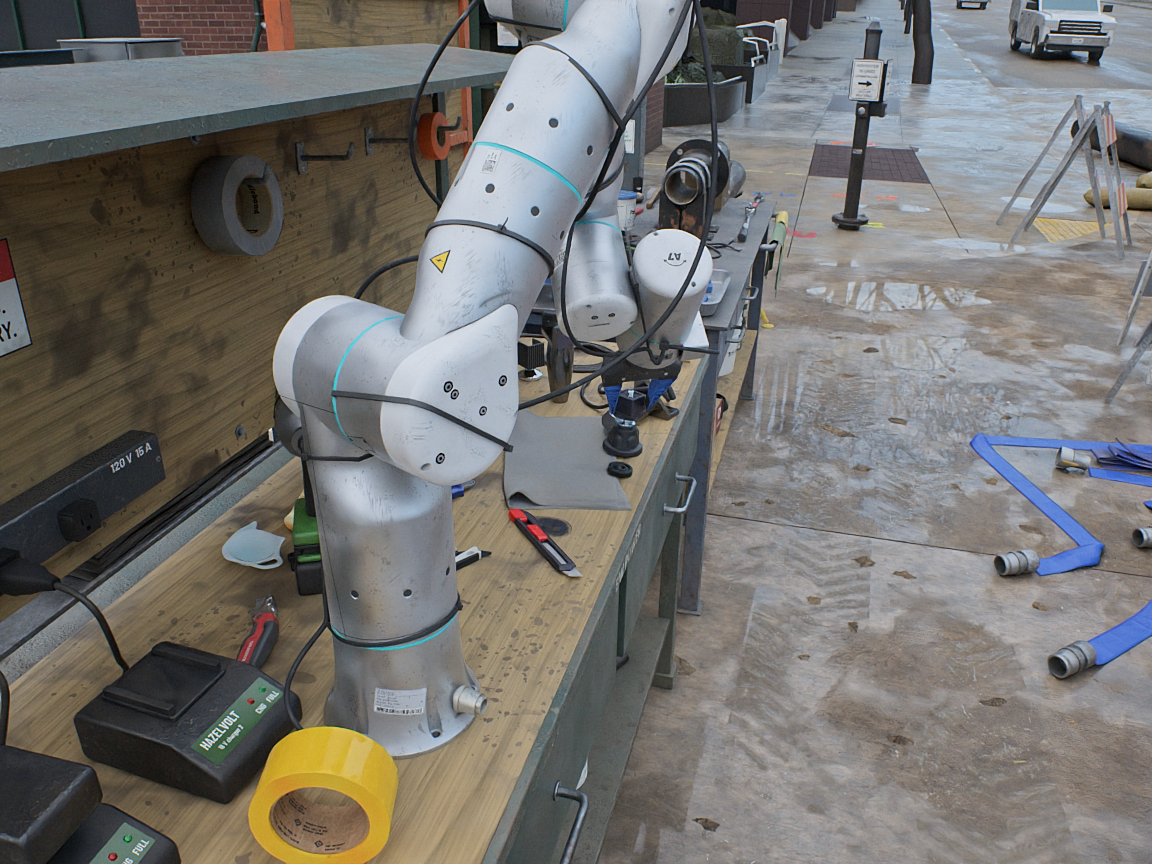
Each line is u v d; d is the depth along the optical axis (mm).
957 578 2672
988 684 2239
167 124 706
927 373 4244
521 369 1788
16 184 879
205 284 1182
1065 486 3219
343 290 1537
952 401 3933
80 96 773
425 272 698
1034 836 1810
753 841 1798
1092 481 3257
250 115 807
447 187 1878
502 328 694
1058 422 3744
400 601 793
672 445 1500
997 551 2812
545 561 1161
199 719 805
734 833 1815
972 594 2597
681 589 2480
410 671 828
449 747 861
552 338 1572
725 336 2343
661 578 2097
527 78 708
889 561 2752
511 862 818
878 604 2547
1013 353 4529
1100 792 1917
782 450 3454
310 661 971
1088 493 3172
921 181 9505
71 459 993
